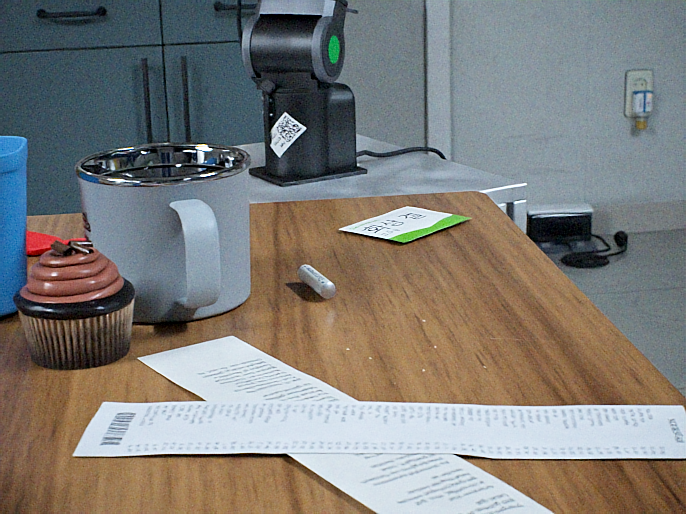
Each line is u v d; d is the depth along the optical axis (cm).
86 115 298.9
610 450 60.1
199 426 63.6
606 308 308.3
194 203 75.4
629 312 305.2
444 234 95.8
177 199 76.4
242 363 72.0
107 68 296.8
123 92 298.7
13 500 57.4
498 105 354.4
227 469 59.7
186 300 75.3
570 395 66.8
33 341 72.3
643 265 339.5
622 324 297.6
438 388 68.1
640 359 71.2
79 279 71.4
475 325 77.1
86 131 299.8
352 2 341.3
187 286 74.6
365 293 83.3
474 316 78.6
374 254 91.5
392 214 100.2
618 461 59.4
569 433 62.1
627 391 67.0
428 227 96.4
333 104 129.8
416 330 76.6
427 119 350.7
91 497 57.4
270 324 78.2
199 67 299.7
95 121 299.5
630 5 352.3
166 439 62.4
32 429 64.6
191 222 73.8
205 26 297.4
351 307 80.8
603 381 68.4
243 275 81.0
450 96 351.8
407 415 64.2
